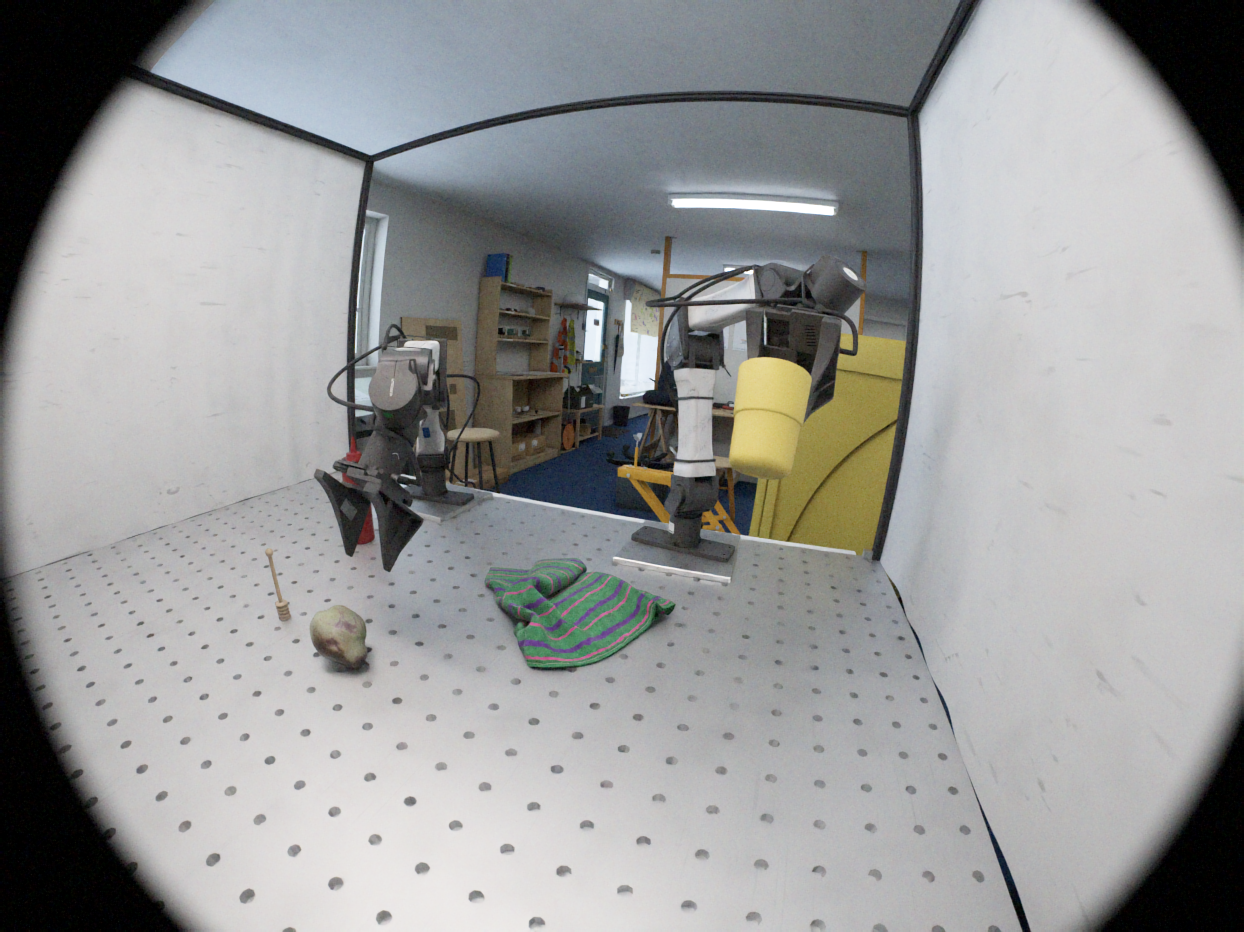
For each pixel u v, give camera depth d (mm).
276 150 756
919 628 613
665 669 546
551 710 455
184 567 557
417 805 299
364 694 419
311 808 260
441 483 1043
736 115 1744
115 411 547
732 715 464
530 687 488
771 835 303
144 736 250
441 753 366
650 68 1409
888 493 867
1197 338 152
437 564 758
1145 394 200
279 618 506
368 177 1062
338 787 292
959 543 526
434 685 462
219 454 819
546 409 4957
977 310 514
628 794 351
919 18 825
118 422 556
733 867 273
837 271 501
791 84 1394
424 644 534
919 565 666
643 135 2069
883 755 385
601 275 6362
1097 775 179
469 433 2592
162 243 568
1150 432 196
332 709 383
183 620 433
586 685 504
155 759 235
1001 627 370
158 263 573
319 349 1091
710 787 362
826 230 3346
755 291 632
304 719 356
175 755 249
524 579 631
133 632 372
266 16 778
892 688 496
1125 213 200
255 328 866
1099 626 223
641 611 647
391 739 367
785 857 279
